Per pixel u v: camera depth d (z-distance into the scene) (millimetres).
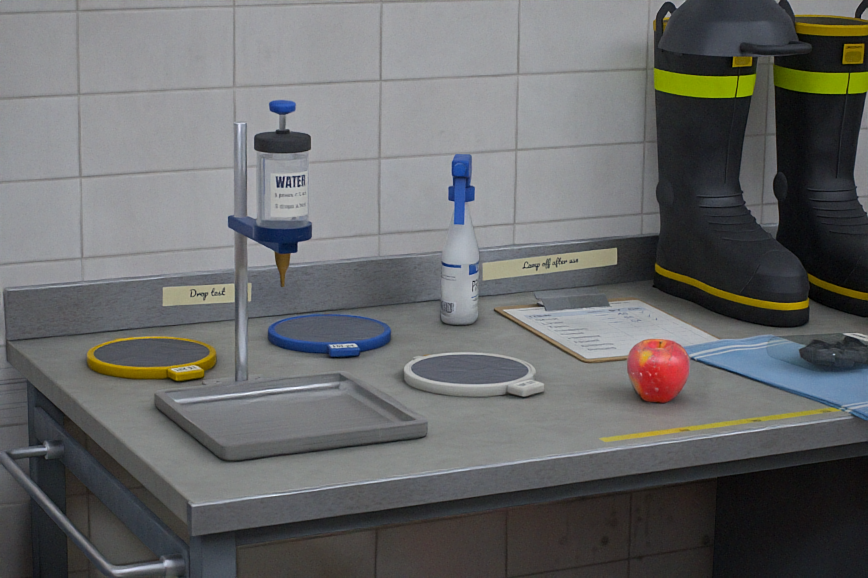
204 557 2228
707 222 3052
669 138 3091
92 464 2565
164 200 2894
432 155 3060
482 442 2398
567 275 3173
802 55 3093
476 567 3235
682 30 2597
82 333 2858
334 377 2604
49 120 2800
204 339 2841
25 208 2810
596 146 3177
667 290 3144
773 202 3340
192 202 2912
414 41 3009
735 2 2583
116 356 2694
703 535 3412
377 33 2982
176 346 2749
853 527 2998
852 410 2538
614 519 3329
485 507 2380
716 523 3322
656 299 3114
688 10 2606
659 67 3085
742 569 3266
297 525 2280
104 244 2869
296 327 2859
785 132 3163
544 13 3091
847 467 2999
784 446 2493
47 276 2843
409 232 3070
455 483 2306
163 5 2836
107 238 2869
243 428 2424
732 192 3077
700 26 2579
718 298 3021
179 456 2329
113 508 2500
